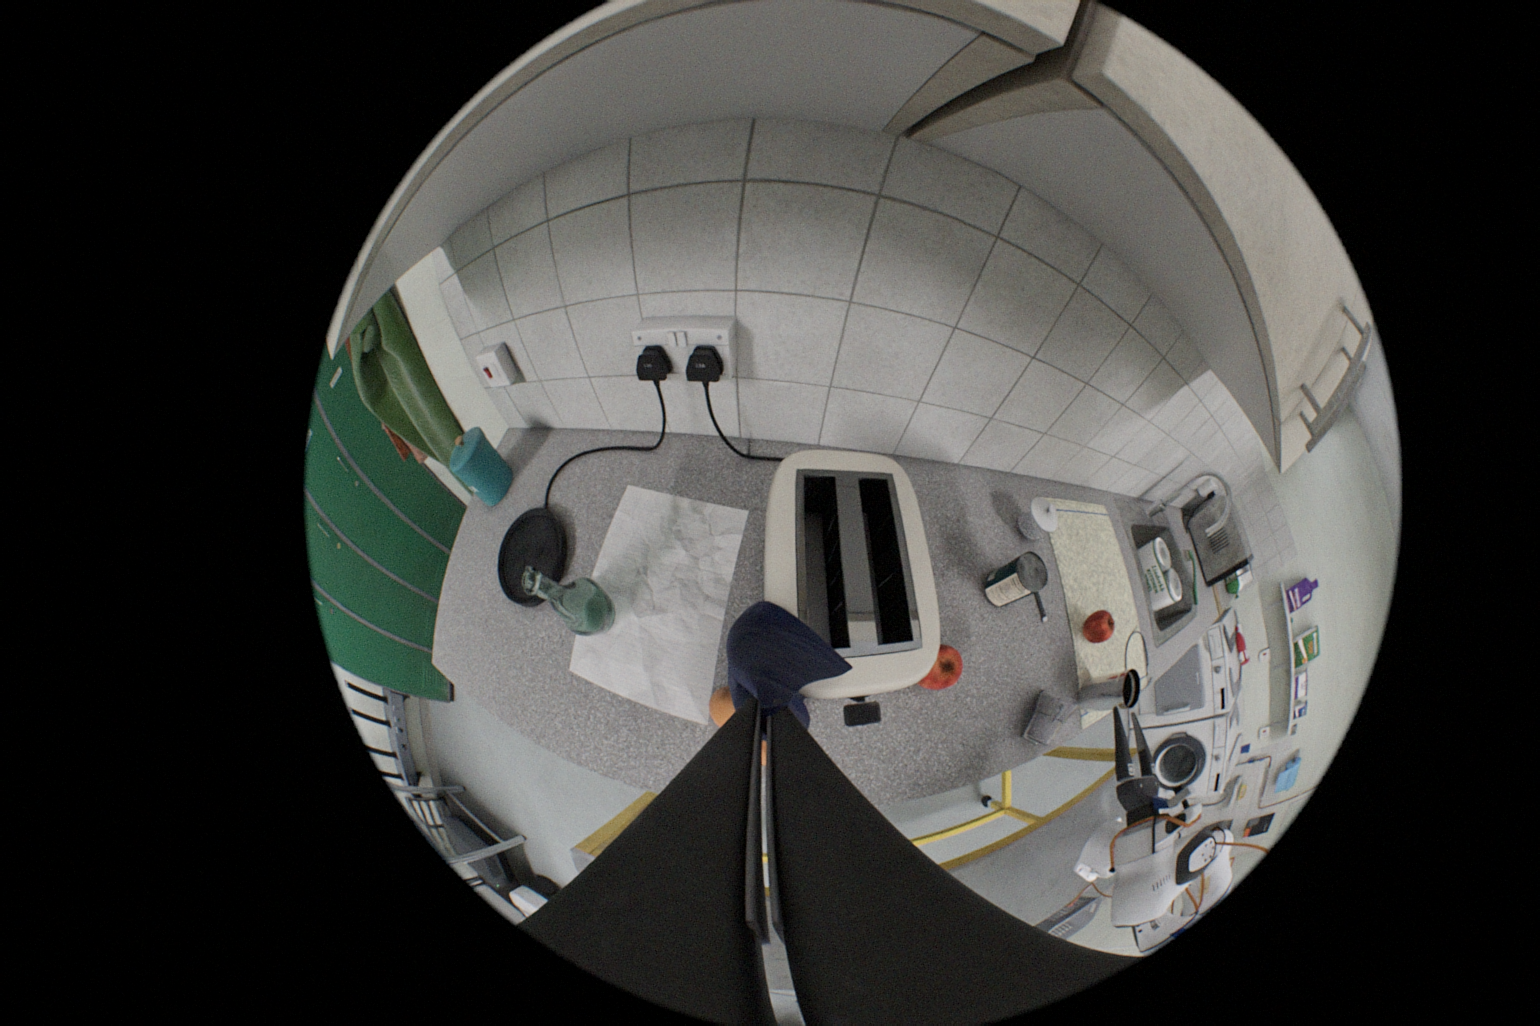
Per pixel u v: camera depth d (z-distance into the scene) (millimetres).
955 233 257
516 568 288
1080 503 681
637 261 247
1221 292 57
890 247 280
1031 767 966
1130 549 653
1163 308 260
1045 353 394
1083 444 581
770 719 70
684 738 275
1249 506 807
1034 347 388
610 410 456
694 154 149
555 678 245
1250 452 526
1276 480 559
